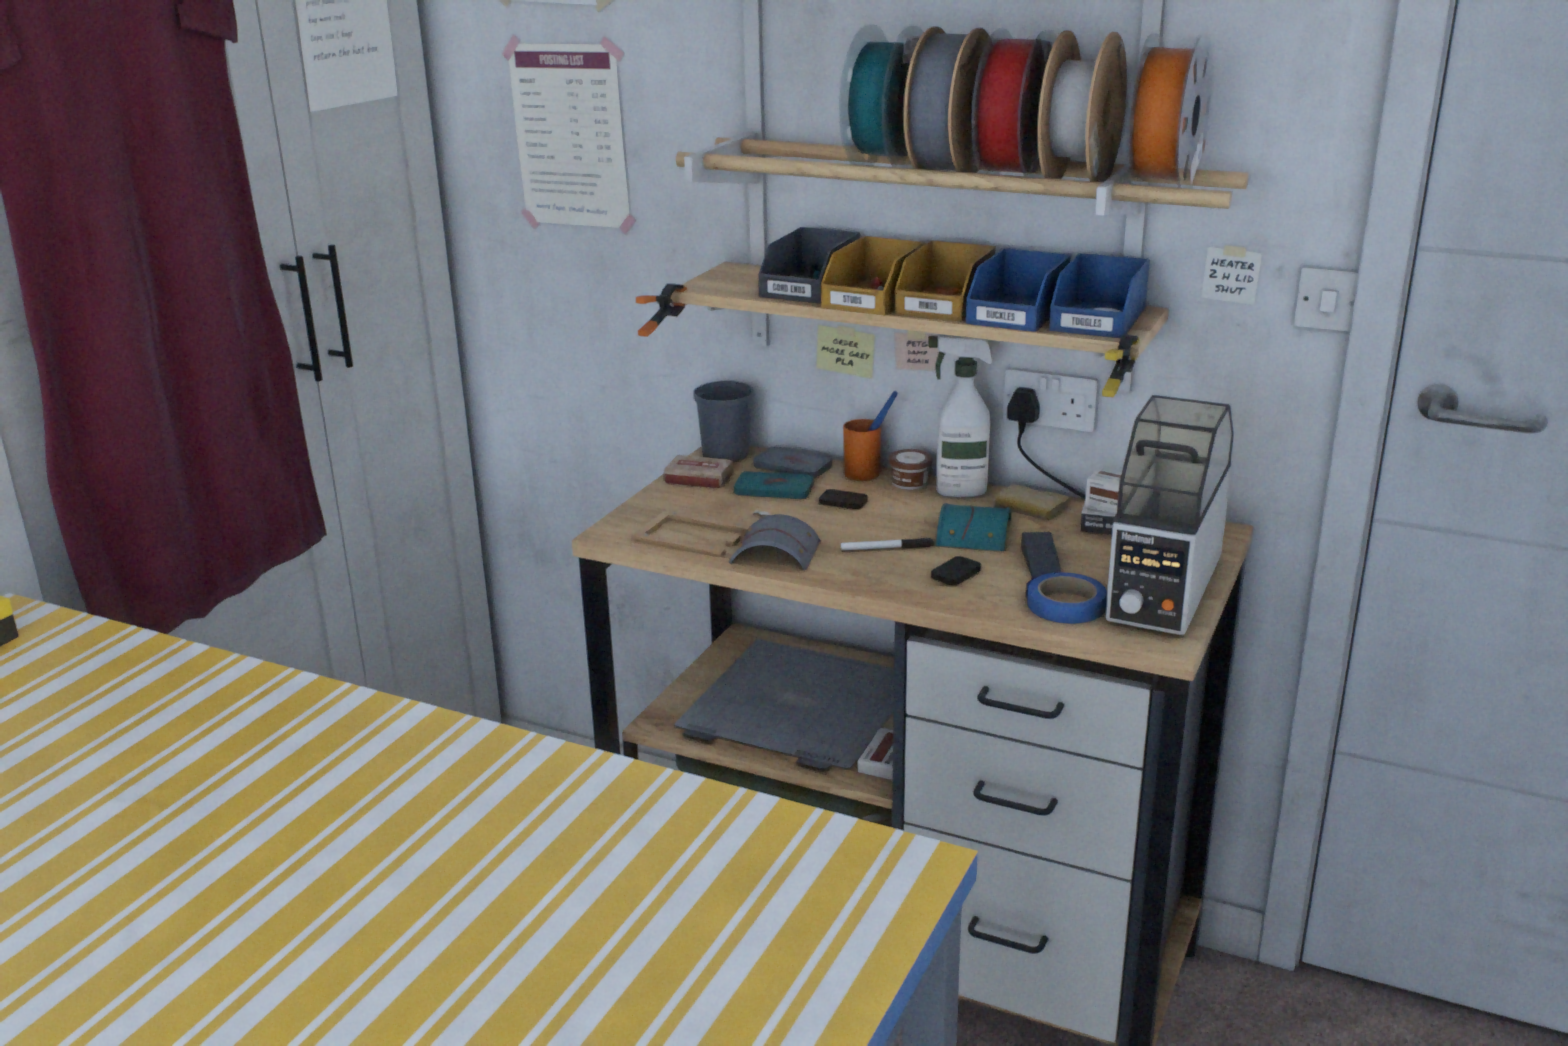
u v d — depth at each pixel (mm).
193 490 2108
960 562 2085
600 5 2347
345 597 2537
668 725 2382
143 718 1607
